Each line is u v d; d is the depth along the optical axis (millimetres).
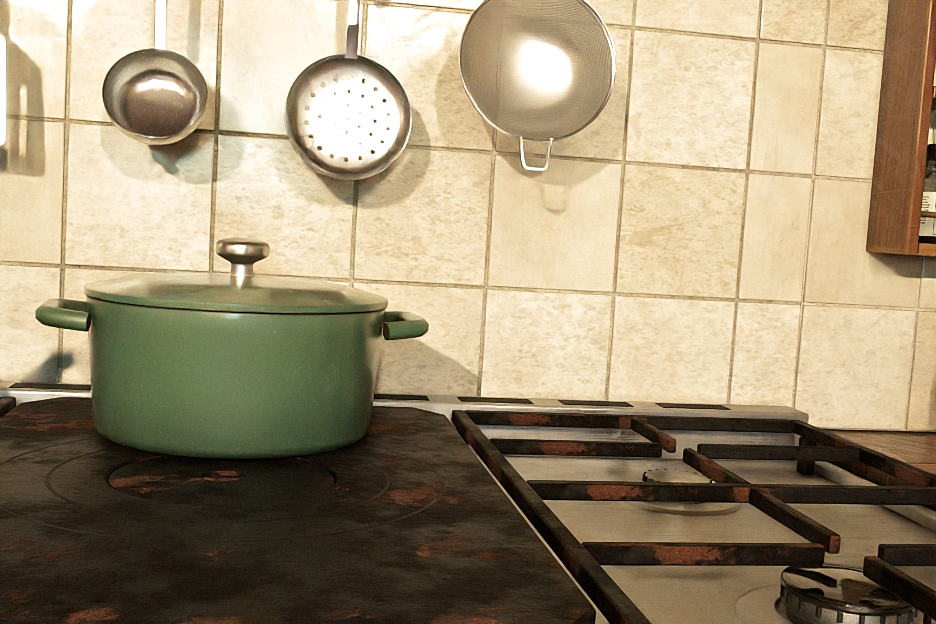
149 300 687
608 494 710
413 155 991
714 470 786
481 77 995
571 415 969
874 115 1069
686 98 1033
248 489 641
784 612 616
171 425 698
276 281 770
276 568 499
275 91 964
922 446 1035
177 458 710
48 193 938
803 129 1057
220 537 541
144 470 672
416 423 879
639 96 1025
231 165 963
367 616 446
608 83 926
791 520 665
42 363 950
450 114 993
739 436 1026
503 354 1025
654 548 576
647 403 1039
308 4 962
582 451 848
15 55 922
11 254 937
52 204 939
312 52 966
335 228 985
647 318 1047
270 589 471
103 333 718
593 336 1039
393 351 1006
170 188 956
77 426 786
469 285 1015
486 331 1020
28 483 621
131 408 707
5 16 918
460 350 1017
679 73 1030
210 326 685
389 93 921
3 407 851
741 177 1050
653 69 1025
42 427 775
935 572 711
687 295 1052
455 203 1002
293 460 725
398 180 991
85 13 929
